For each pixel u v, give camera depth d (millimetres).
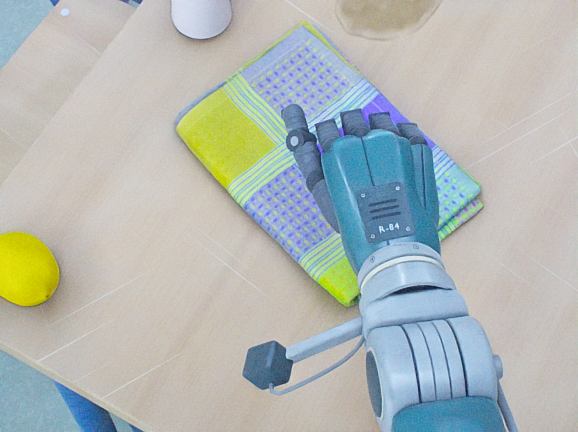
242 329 887
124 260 912
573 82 1001
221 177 935
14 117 1318
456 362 651
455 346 655
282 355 696
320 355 878
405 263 702
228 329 887
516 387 870
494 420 635
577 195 949
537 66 1008
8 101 1327
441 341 659
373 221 729
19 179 943
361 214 733
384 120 783
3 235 871
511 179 955
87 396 872
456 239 927
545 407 864
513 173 957
